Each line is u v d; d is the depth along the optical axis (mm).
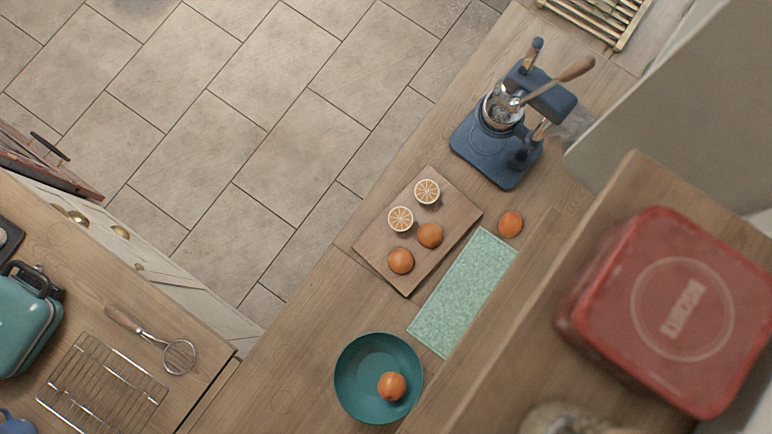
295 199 2462
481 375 610
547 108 1124
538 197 1531
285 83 2570
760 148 660
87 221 1765
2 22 2626
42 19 2629
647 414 591
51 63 2586
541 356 603
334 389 1350
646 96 711
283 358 1446
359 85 2568
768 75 560
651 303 525
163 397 1426
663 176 643
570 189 1536
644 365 514
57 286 1446
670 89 671
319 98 2555
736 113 635
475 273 1486
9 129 2269
